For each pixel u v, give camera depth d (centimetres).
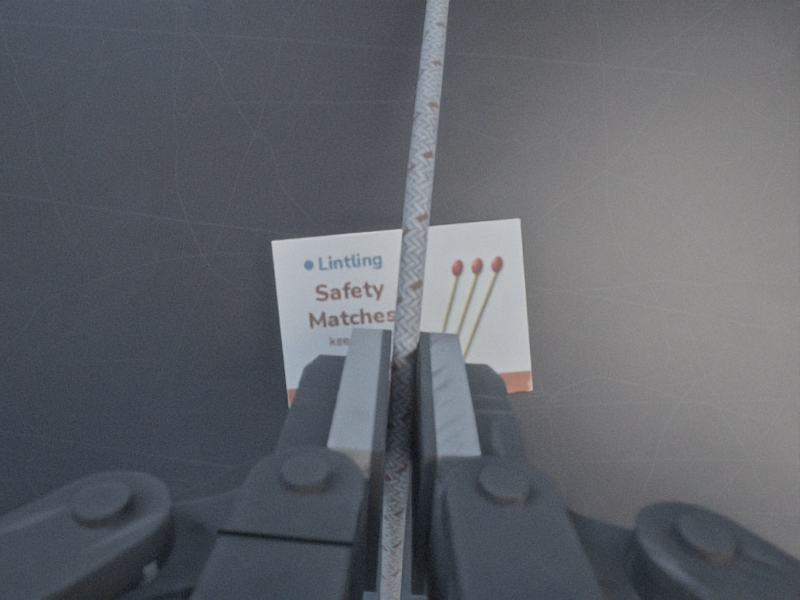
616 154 13.8
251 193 14.4
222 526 6.2
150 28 14.2
